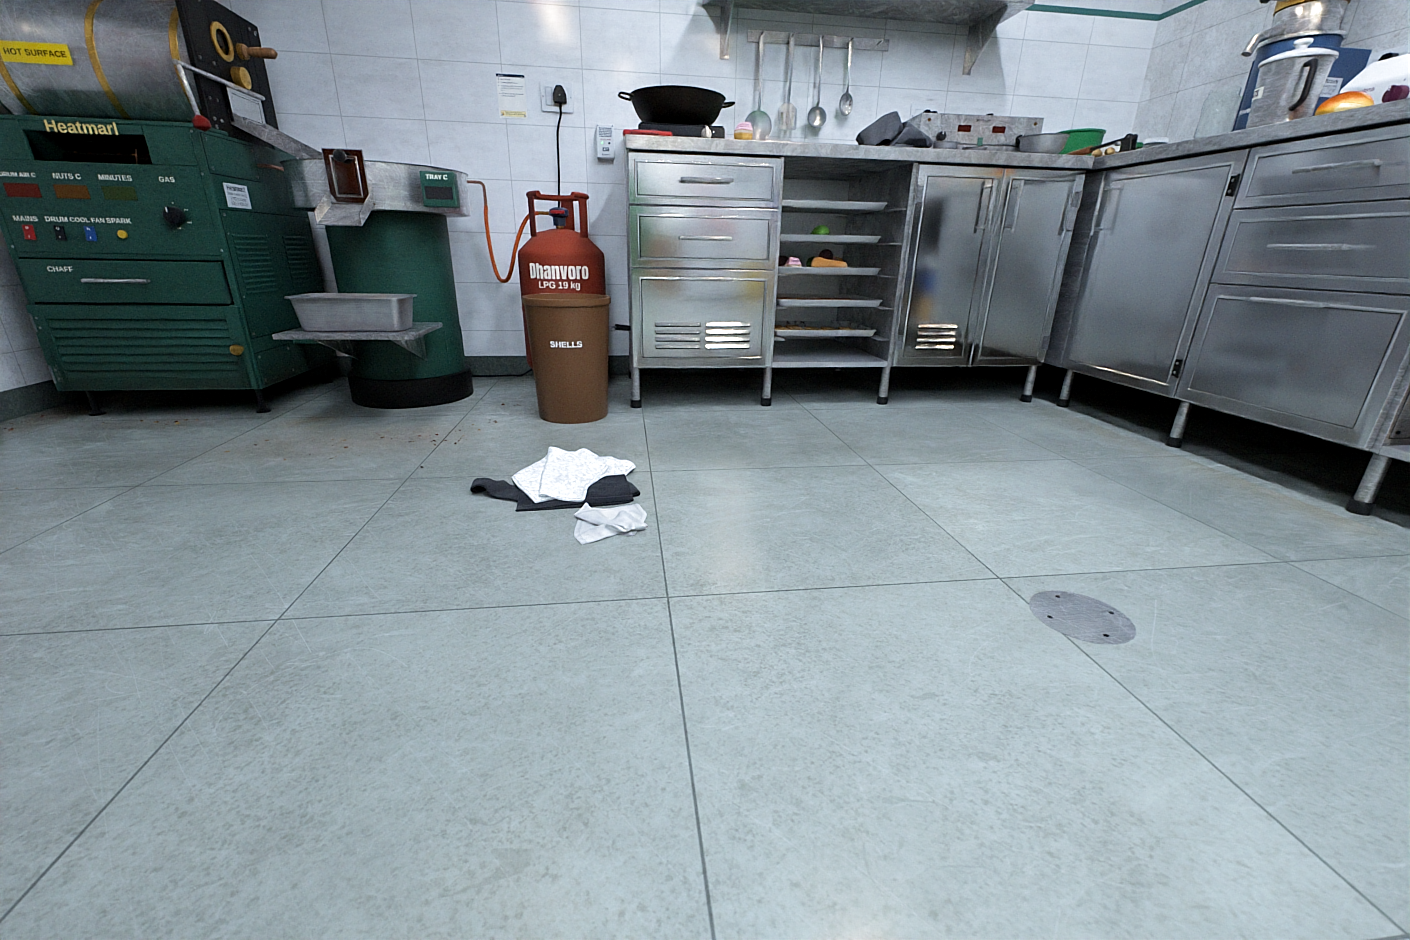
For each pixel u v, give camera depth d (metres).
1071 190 2.054
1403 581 1.088
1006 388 2.600
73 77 1.672
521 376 2.634
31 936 0.493
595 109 2.329
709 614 0.946
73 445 1.648
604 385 1.976
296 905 0.520
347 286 1.967
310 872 0.547
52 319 1.785
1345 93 1.390
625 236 2.507
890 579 1.059
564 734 0.708
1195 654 0.875
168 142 1.675
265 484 1.413
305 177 1.776
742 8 2.276
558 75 2.273
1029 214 2.063
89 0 1.673
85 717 0.718
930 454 1.723
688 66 2.320
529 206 2.174
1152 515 1.346
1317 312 1.413
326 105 2.209
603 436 1.824
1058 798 0.638
